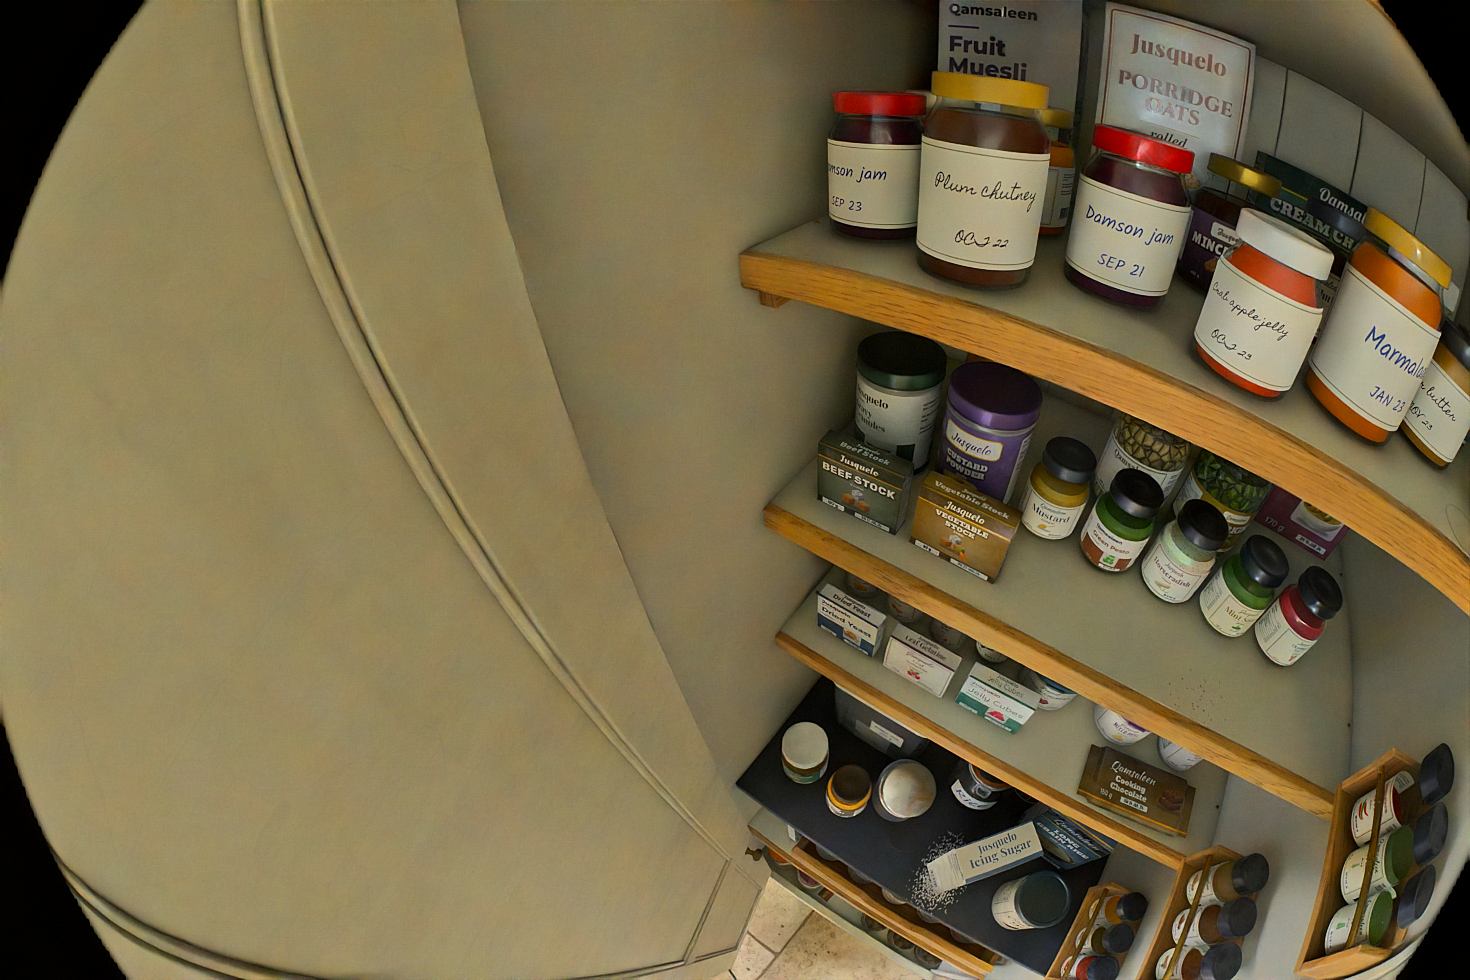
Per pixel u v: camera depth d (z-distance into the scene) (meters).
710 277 0.330
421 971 0.153
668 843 0.448
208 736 0.081
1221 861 0.325
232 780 0.087
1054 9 0.289
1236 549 0.422
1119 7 0.251
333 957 0.109
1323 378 0.180
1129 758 0.496
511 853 0.220
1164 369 0.217
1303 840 0.250
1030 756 0.534
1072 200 0.461
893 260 0.316
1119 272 0.247
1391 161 0.170
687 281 0.316
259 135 0.068
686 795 0.445
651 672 0.328
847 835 0.760
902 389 0.451
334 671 0.124
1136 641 0.374
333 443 0.116
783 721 0.909
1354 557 0.358
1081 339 0.239
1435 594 0.193
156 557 0.069
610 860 0.333
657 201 0.269
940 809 0.773
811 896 1.278
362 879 0.130
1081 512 0.436
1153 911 0.428
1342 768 0.239
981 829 0.737
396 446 0.138
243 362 0.085
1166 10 0.224
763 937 1.258
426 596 0.159
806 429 0.525
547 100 0.189
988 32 0.340
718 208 0.307
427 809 0.165
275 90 0.064
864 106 0.272
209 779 0.079
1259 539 0.328
